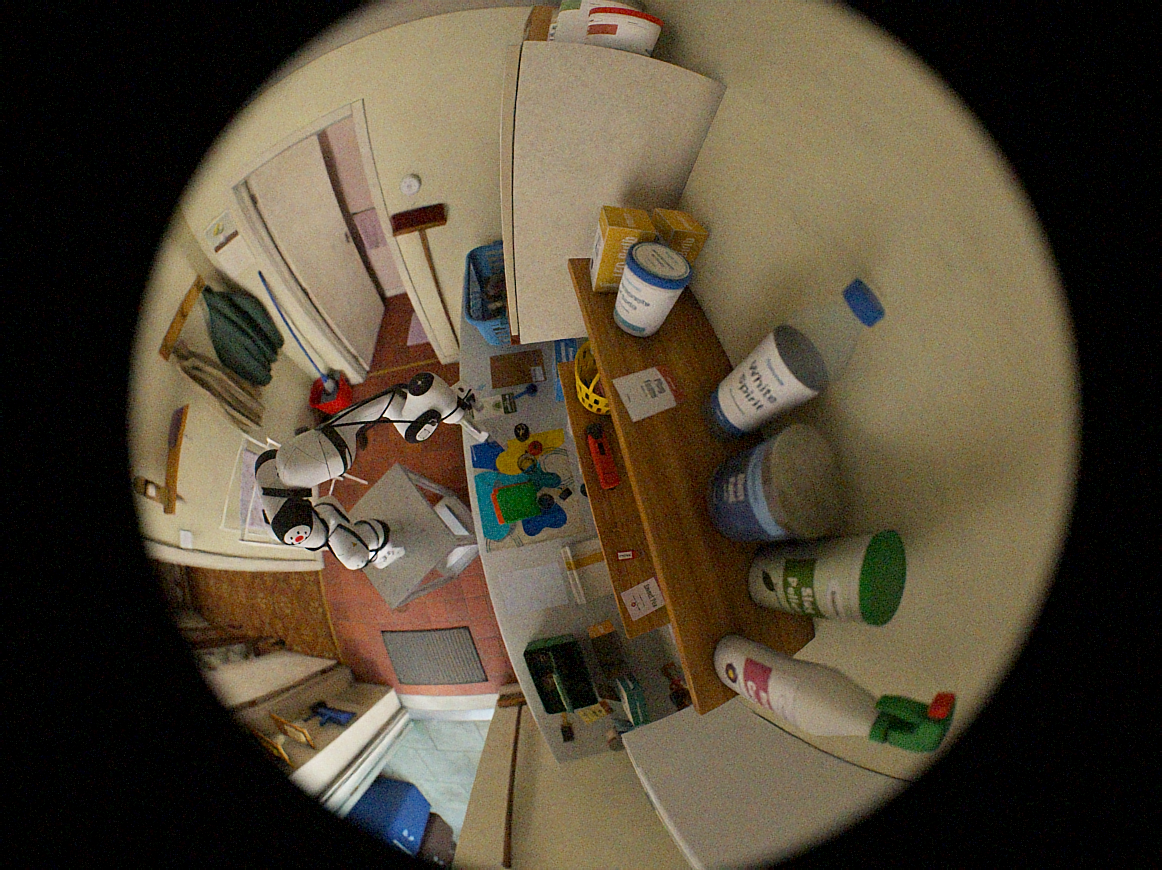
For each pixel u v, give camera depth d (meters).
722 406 0.306
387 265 1.990
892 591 0.125
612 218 0.310
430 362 2.127
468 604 1.497
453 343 1.980
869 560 0.138
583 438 0.660
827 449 0.230
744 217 0.296
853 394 0.219
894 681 0.105
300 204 0.687
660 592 0.547
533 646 0.747
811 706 0.095
